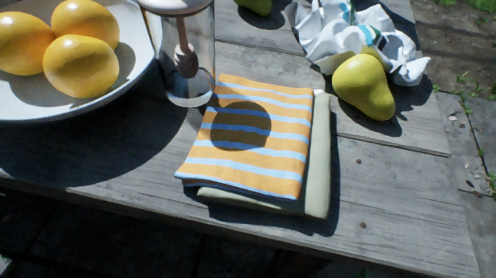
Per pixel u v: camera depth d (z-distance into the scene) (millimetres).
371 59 341
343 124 365
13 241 984
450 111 1471
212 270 958
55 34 347
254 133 311
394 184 316
